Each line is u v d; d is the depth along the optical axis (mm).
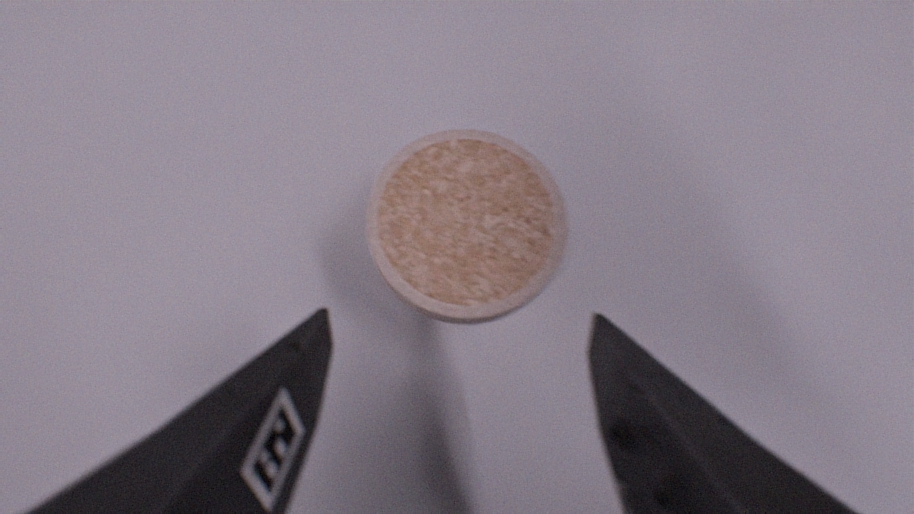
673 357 149
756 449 64
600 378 93
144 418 136
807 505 56
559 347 148
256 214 155
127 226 152
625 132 171
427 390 142
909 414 147
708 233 161
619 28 183
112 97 164
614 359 85
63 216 152
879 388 149
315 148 163
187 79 168
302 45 174
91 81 166
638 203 163
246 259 151
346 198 158
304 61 172
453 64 175
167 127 162
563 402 143
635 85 176
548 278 122
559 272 155
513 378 144
